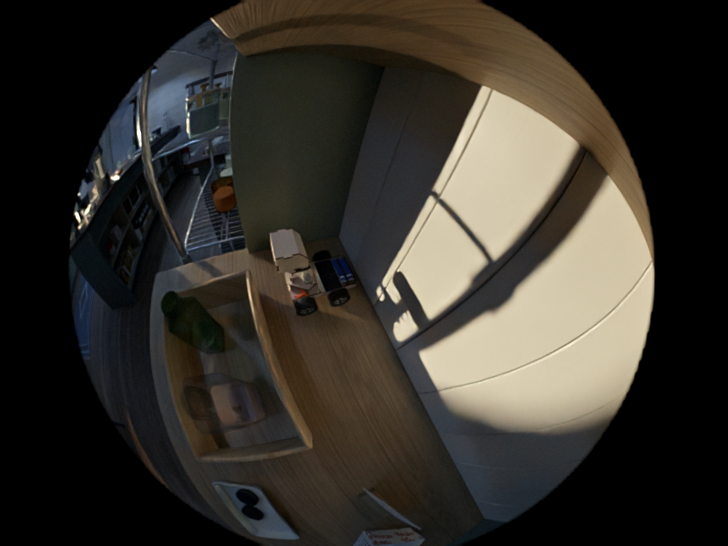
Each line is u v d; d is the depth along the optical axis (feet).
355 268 1.420
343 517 0.348
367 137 0.908
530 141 0.266
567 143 0.165
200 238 4.428
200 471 0.273
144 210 3.220
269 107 0.591
